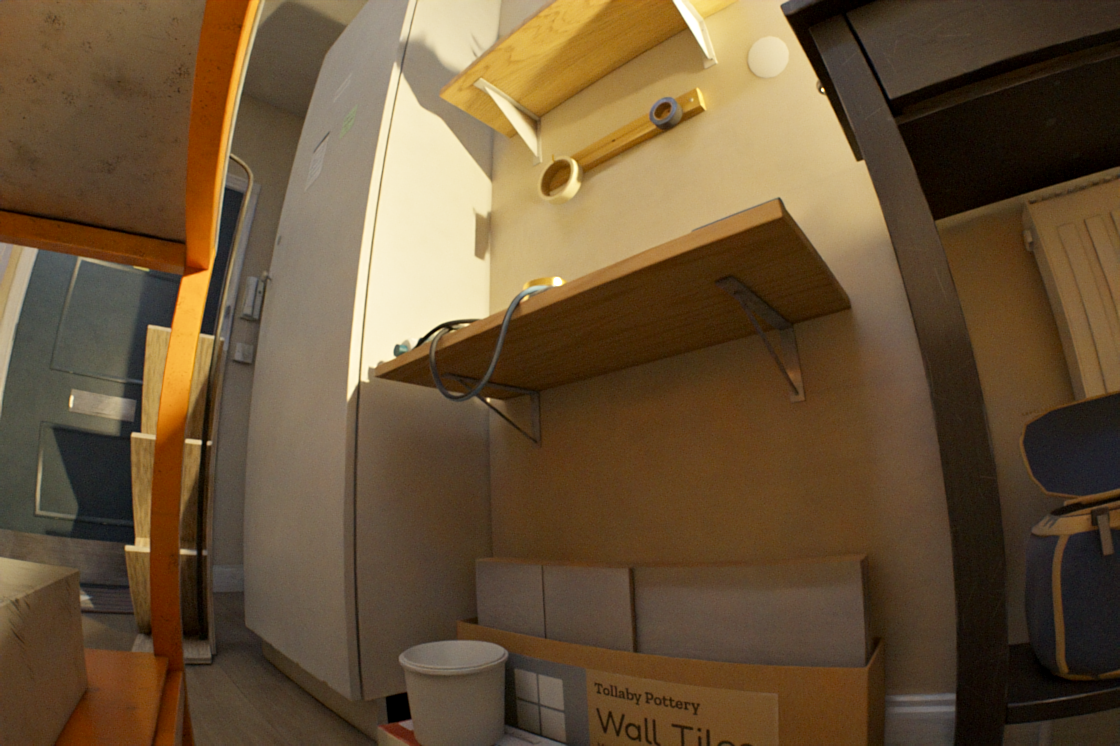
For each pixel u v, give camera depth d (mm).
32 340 1390
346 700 723
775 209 387
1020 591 397
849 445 560
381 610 718
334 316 867
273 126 2476
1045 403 419
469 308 1013
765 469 624
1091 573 209
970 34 290
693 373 719
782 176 677
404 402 848
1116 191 335
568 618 654
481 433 966
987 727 216
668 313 578
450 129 1075
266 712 696
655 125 807
